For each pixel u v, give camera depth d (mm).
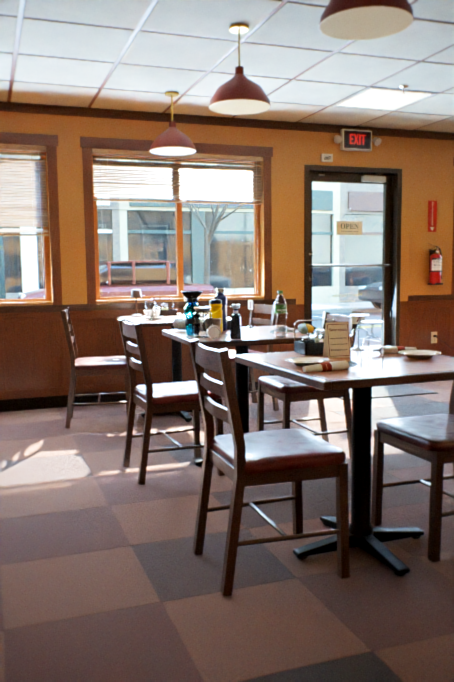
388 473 3644
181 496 3309
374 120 5963
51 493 3377
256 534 2820
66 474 3693
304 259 6157
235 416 2239
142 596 2293
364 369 2359
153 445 4289
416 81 4745
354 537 2632
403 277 6529
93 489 3432
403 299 6552
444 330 6747
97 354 5605
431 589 2320
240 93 3522
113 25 3605
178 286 5871
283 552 2637
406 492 3330
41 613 2188
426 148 6478
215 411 2391
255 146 5892
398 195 6420
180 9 3397
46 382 5487
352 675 1834
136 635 2048
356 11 2342
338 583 2372
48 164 5330
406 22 2453
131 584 2382
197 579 2414
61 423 4951
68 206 5415
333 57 4190
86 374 4771
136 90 4911
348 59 4234
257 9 3409
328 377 2191
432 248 6608
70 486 3484
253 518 3003
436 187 6557
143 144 5564
